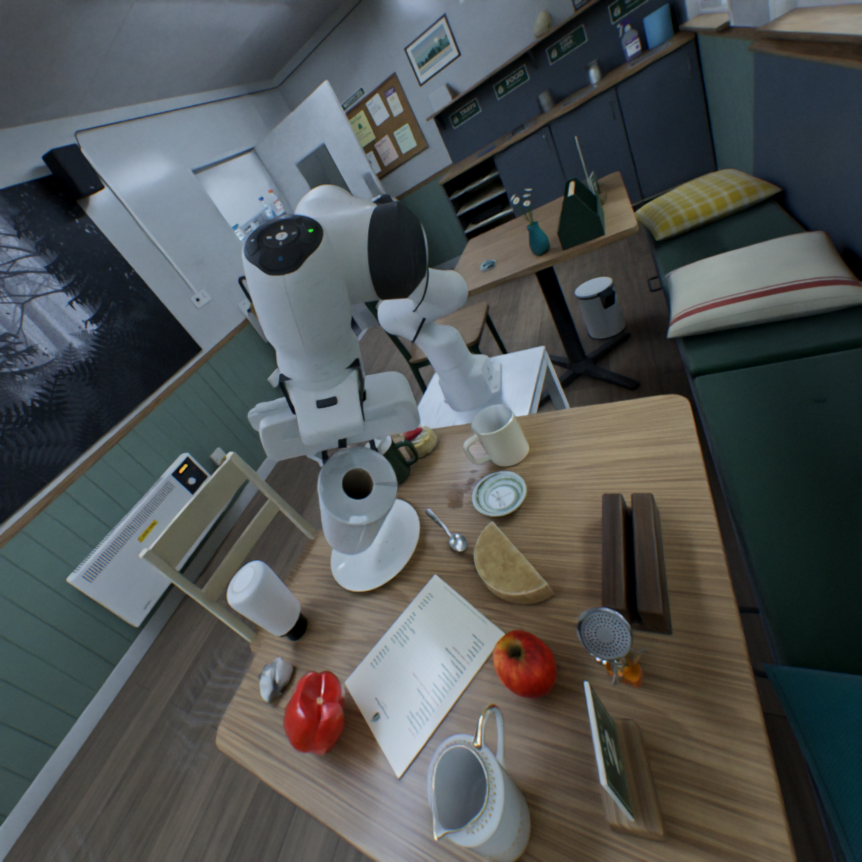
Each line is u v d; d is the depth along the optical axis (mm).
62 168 2143
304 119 3268
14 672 1736
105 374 2245
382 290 417
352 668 616
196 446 2581
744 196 1460
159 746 1621
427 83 3501
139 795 1500
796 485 742
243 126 3511
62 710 1833
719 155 2587
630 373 1815
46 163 2164
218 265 3006
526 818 384
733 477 811
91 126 2478
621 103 2685
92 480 2102
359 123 3893
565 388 1968
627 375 1815
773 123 1437
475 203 3464
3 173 2075
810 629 594
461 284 998
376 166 4084
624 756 378
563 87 3162
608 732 365
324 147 4173
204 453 2614
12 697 1716
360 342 4181
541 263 1414
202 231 2956
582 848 363
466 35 3208
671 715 398
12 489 1845
